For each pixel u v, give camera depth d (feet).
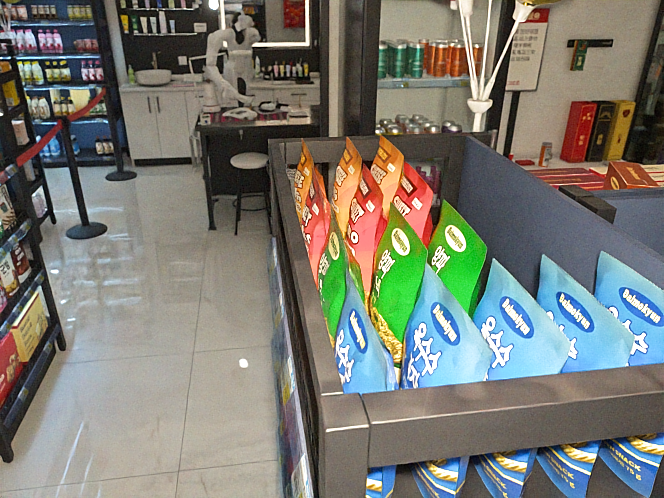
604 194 2.587
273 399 8.316
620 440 1.804
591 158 9.750
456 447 1.284
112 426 7.793
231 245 13.311
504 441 1.301
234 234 13.909
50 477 6.976
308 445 1.987
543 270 1.888
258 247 13.213
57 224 14.463
